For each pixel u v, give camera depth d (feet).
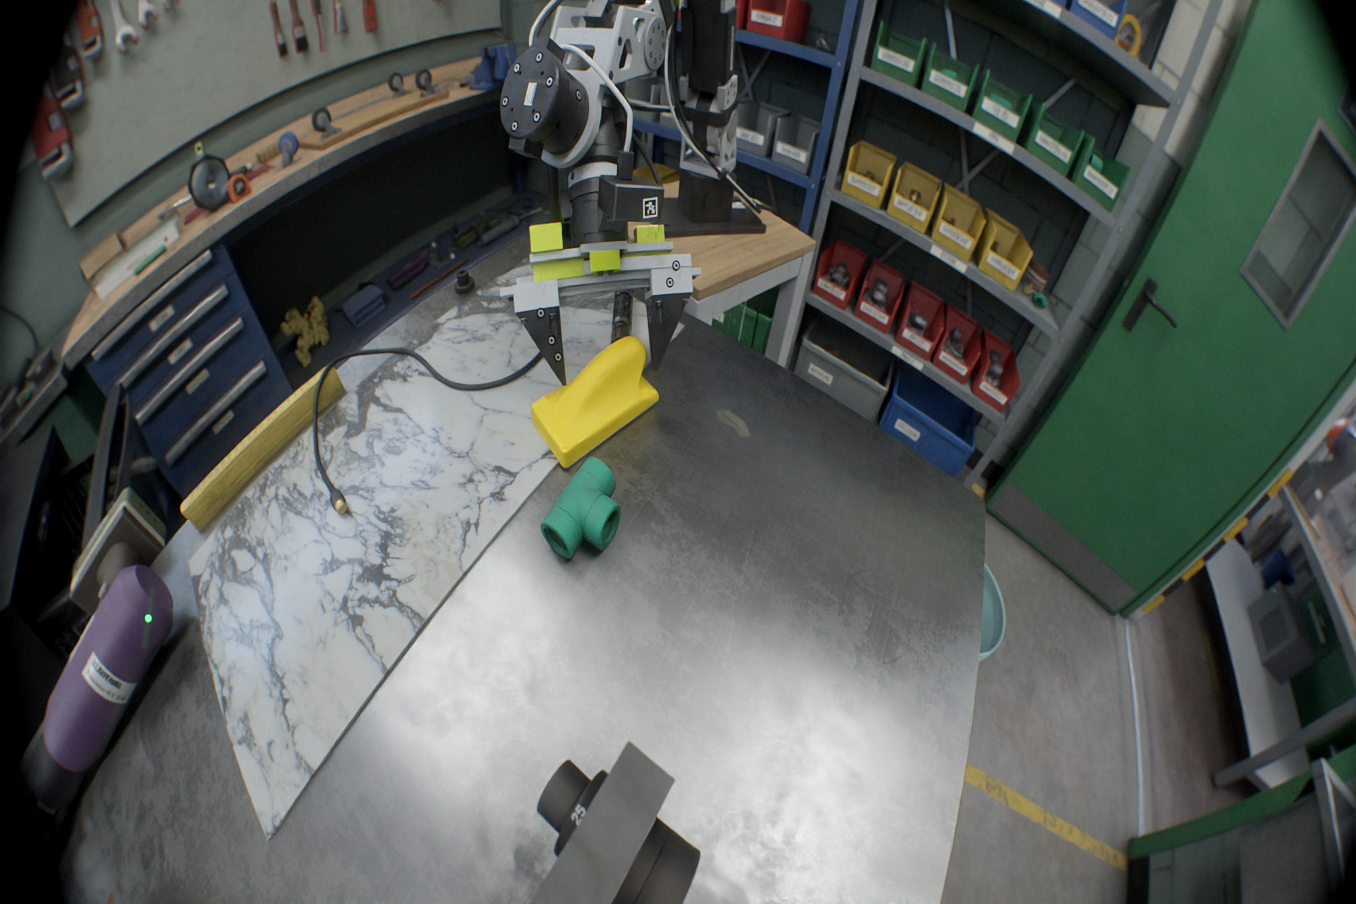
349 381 1.275
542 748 0.772
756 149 4.174
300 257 4.290
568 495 1.007
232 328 2.546
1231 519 2.671
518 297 1.061
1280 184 1.138
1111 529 3.964
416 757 0.698
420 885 0.560
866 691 0.928
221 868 0.396
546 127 0.815
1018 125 2.547
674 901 0.384
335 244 4.776
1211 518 2.818
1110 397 3.375
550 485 1.151
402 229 5.840
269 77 2.735
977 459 5.563
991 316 4.459
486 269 1.788
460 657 0.843
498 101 4.726
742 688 0.908
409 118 3.578
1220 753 2.959
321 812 0.566
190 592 0.691
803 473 1.303
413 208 5.869
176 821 0.385
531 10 5.394
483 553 1.001
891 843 0.726
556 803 0.445
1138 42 1.641
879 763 0.829
